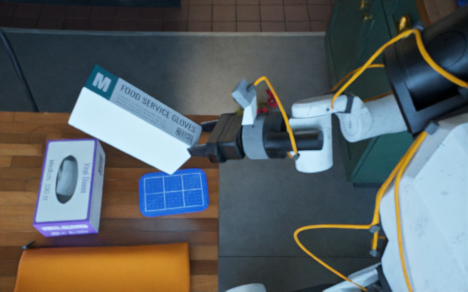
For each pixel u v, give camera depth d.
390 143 1.512
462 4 1.068
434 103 0.445
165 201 0.957
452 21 0.418
